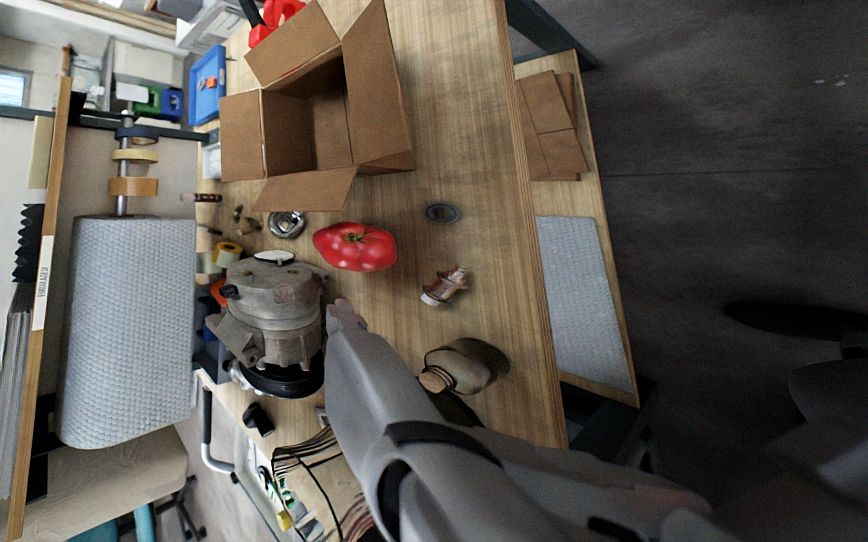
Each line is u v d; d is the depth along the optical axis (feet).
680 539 0.258
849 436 0.226
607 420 1.709
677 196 2.125
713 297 1.974
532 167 2.200
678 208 2.117
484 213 0.928
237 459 2.386
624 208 2.316
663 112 2.208
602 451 1.492
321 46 1.155
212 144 2.609
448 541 0.281
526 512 0.297
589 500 0.381
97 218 1.685
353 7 1.441
